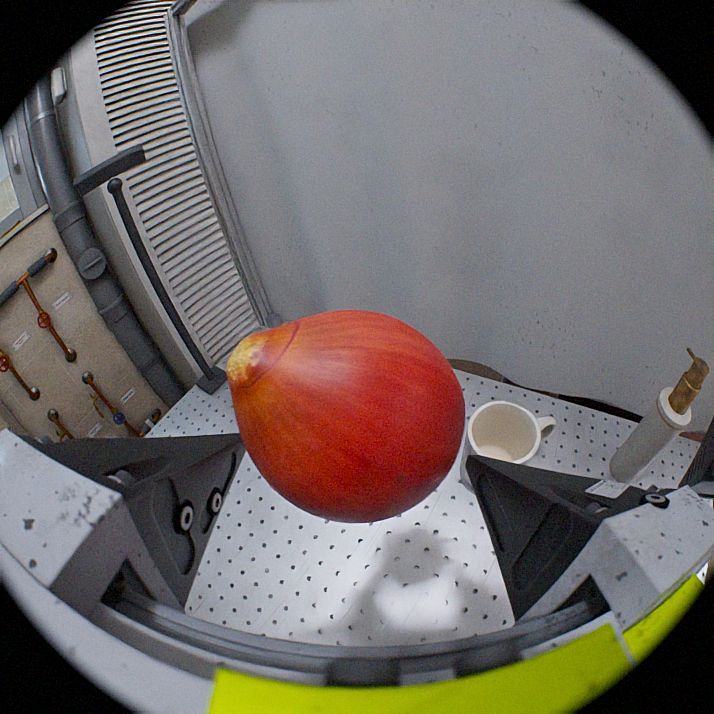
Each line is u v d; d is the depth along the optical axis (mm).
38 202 532
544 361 385
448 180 312
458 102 236
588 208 228
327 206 428
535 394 417
